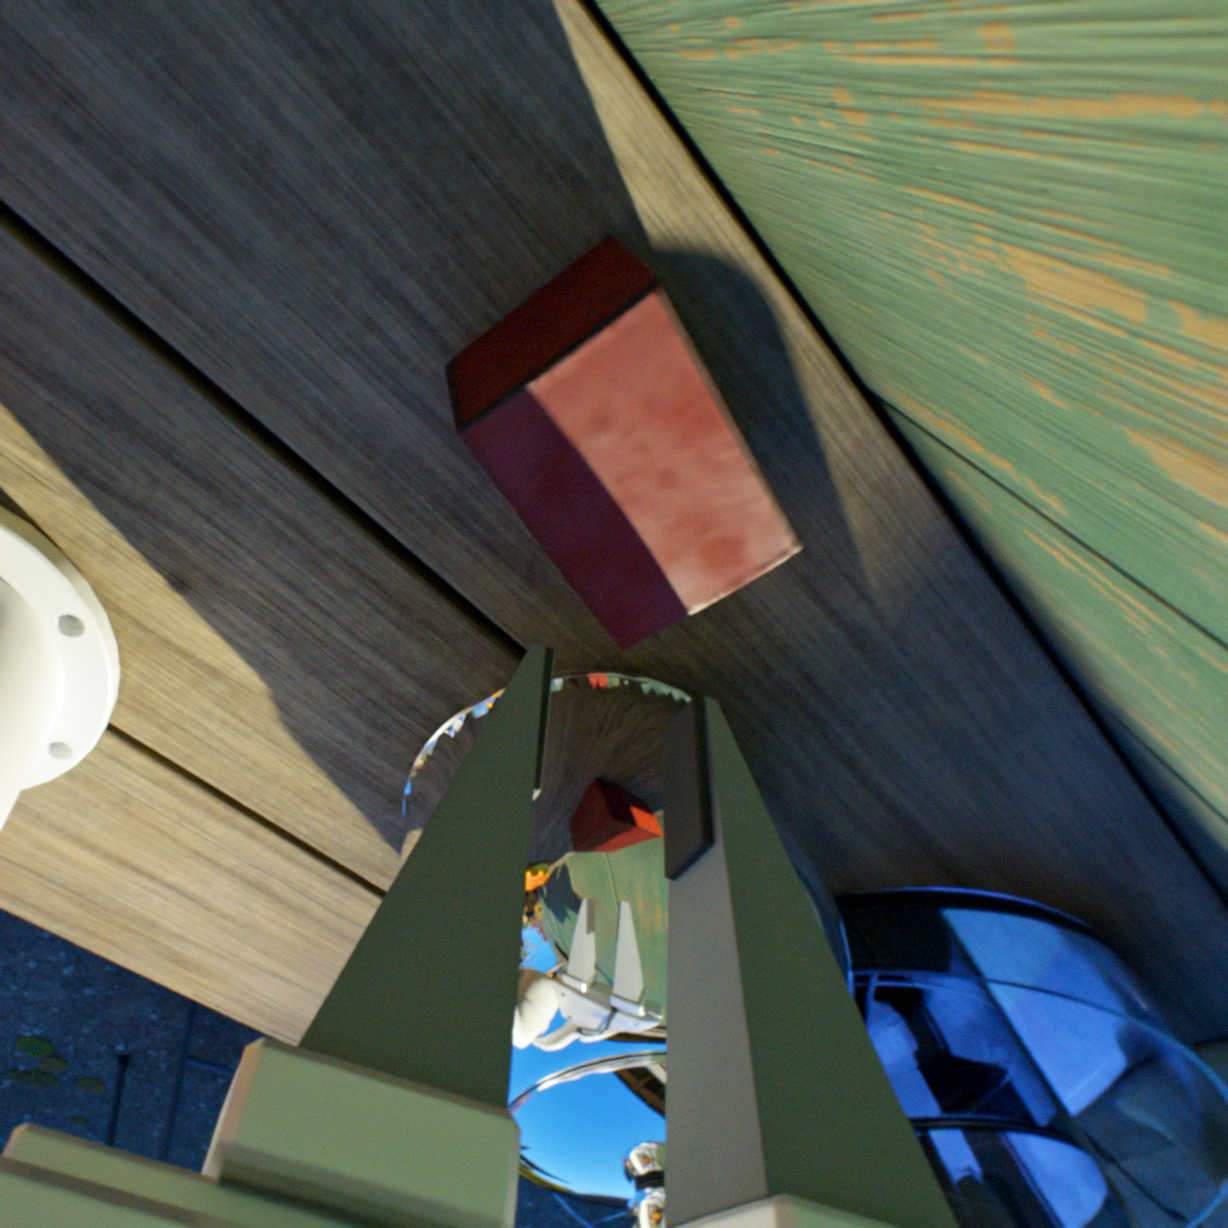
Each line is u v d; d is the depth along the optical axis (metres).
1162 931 0.373
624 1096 0.201
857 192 0.128
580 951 0.205
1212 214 0.065
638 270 0.176
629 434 0.183
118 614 0.273
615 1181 0.212
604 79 0.187
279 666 0.285
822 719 0.299
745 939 0.116
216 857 0.345
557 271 0.210
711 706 0.150
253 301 0.215
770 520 0.196
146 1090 2.177
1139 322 0.085
